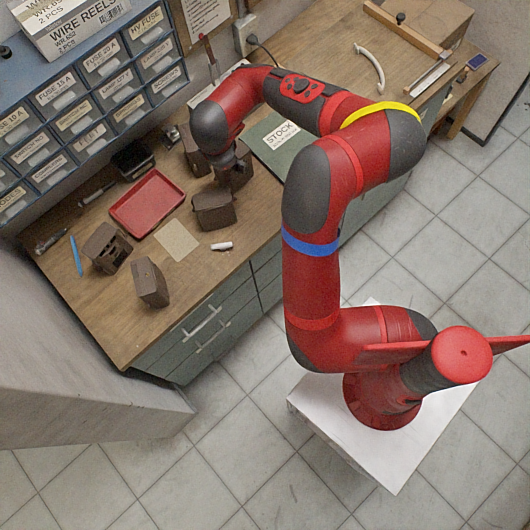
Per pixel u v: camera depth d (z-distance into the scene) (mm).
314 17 1567
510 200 2234
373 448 1150
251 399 2023
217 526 1865
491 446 1875
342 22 1533
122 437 1368
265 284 1685
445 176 2310
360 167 628
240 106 941
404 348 684
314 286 741
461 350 625
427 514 1813
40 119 981
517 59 1876
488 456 1864
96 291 1293
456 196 2267
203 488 1918
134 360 1235
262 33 1523
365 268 2182
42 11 876
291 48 1530
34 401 771
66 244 1353
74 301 1289
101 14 917
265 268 1541
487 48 1948
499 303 2070
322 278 729
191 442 1984
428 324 894
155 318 1250
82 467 1989
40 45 882
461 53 1925
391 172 663
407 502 1833
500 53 1917
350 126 662
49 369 869
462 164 2324
